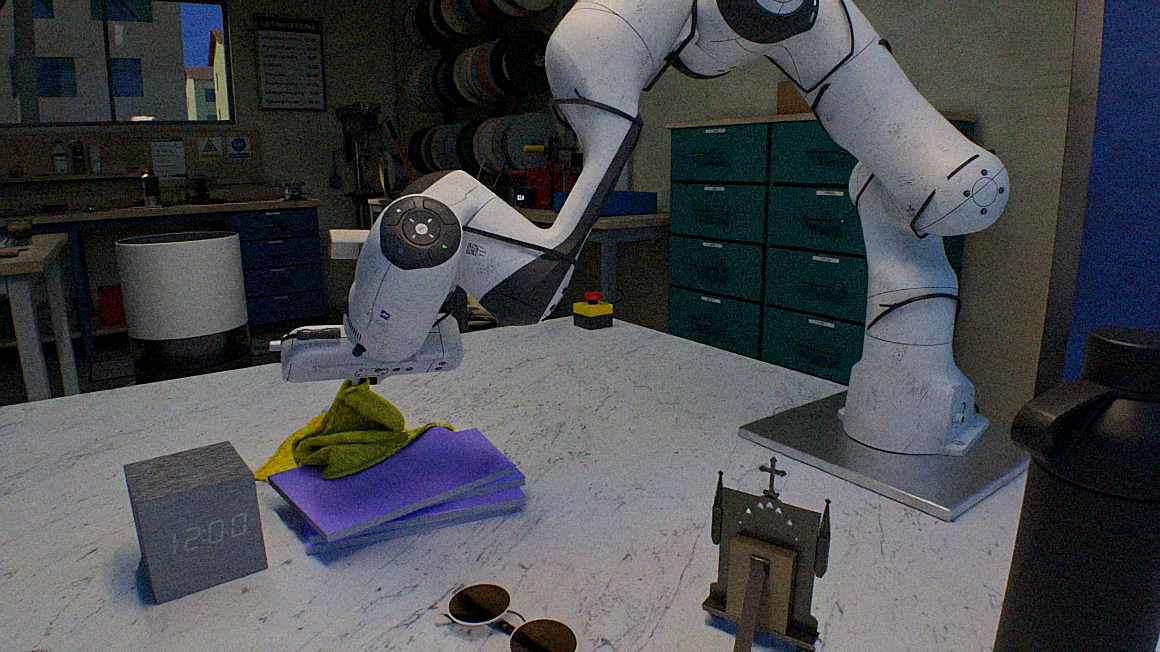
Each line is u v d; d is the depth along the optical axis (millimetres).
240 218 4259
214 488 584
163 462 625
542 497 772
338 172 5226
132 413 1035
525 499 768
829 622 546
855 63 735
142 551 600
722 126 2169
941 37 1889
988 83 1802
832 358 1945
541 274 635
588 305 1575
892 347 833
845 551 650
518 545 673
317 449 804
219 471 608
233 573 606
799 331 2030
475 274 643
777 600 505
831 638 526
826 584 598
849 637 526
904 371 829
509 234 641
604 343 1446
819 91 761
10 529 678
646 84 2963
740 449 897
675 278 2452
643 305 3191
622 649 521
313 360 693
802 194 1953
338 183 5203
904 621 542
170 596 571
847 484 791
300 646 521
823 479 805
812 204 1930
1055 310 1415
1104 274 1309
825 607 566
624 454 887
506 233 640
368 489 713
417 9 4044
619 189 3221
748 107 2209
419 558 649
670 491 783
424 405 1076
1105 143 1273
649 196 2658
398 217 562
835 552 649
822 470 829
